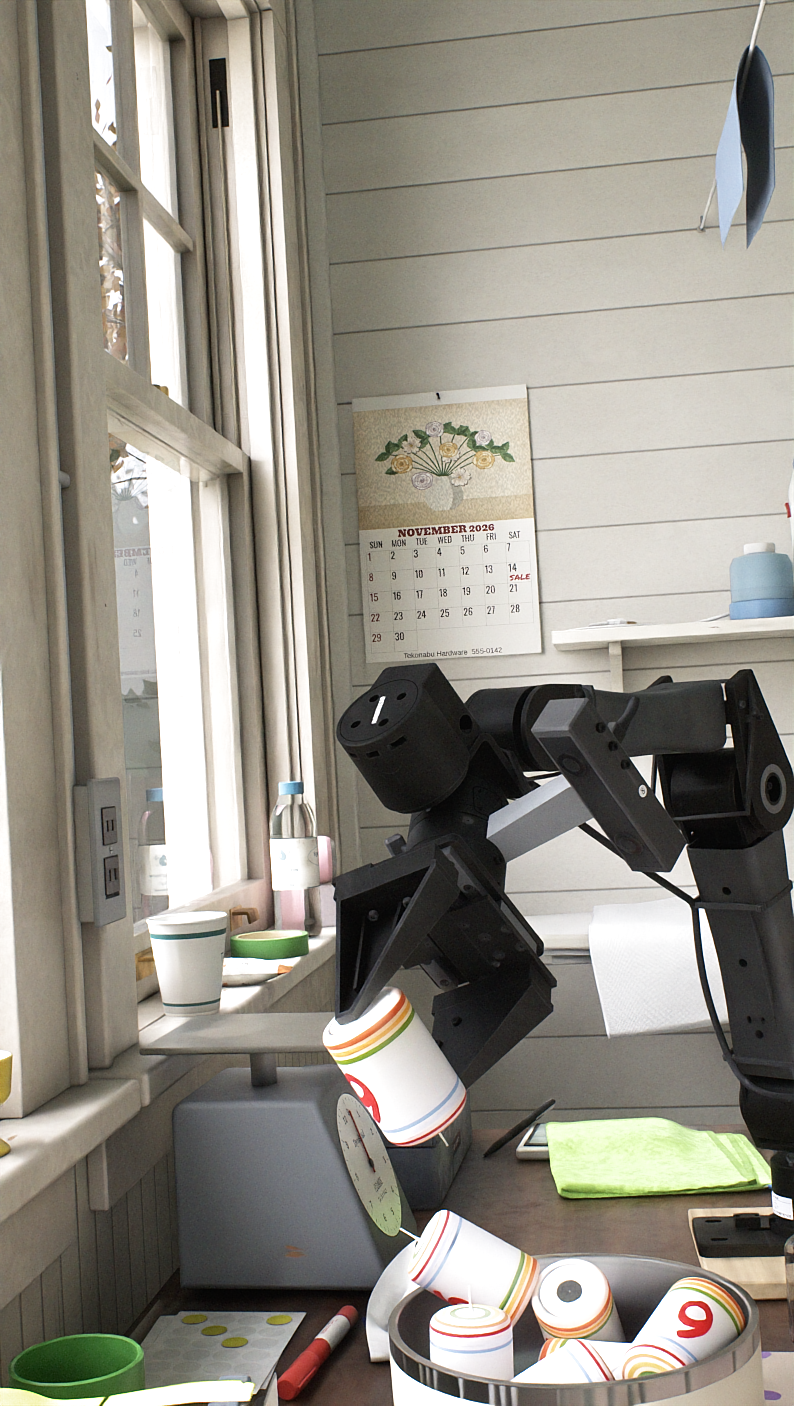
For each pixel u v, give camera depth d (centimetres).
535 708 101.3
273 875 207.5
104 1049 128.5
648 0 253.1
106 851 125.3
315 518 237.6
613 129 253.6
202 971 151.5
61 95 130.7
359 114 259.4
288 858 205.8
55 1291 121.8
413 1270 101.0
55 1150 105.5
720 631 228.4
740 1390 89.9
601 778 91.1
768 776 119.1
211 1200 126.7
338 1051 83.3
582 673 252.9
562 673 253.3
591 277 253.7
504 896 92.0
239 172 228.0
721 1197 145.9
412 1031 83.6
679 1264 104.2
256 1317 121.2
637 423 252.3
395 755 93.1
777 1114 124.7
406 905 87.9
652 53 252.9
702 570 250.5
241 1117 126.3
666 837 94.6
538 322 254.8
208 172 229.1
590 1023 251.8
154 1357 114.3
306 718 227.0
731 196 173.9
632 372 252.5
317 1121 125.2
